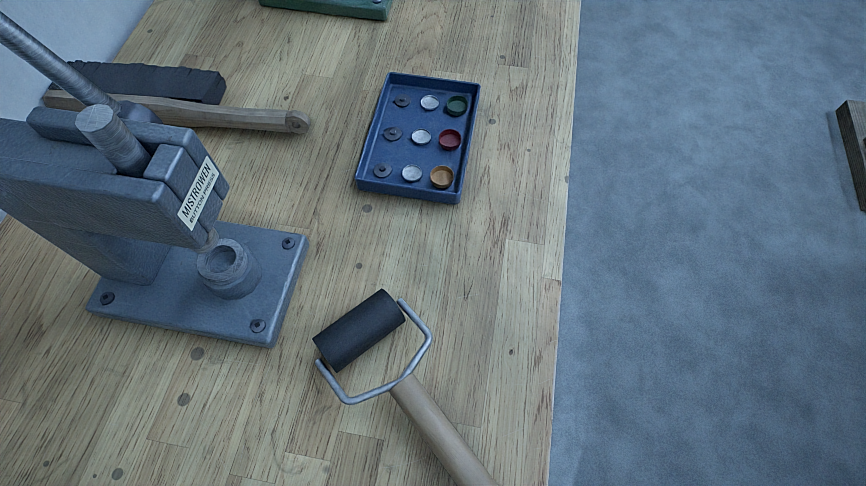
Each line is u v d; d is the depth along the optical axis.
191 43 0.673
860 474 1.232
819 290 1.464
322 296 0.499
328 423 0.441
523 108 0.615
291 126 0.582
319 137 0.595
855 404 1.311
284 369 0.464
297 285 0.504
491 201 0.551
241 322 0.463
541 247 0.523
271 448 0.432
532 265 0.514
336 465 0.425
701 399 1.319
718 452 1.258
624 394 1.326
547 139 0.592
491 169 0.571
